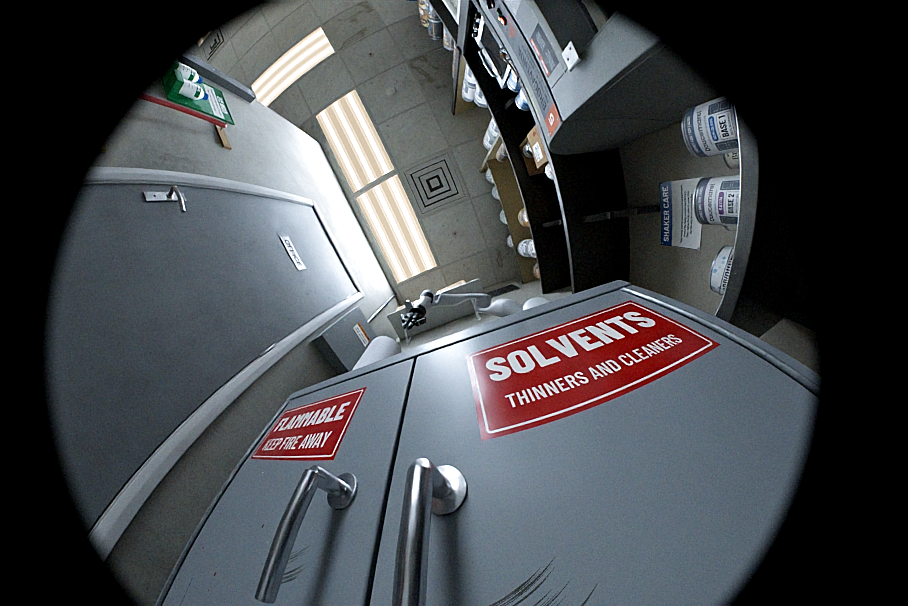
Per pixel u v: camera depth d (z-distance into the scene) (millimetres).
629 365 137
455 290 1516
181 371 288
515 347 246
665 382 103
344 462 193
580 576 50
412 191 1602
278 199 727
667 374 106
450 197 1624
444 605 62
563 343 209
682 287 462
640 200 487
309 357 790
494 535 90
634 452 85
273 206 692
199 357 345
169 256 259
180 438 239
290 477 198
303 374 730
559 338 219
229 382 421
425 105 1059
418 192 1607
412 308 839
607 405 123
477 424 172
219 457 323
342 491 150
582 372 162
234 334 470
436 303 1000
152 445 174
